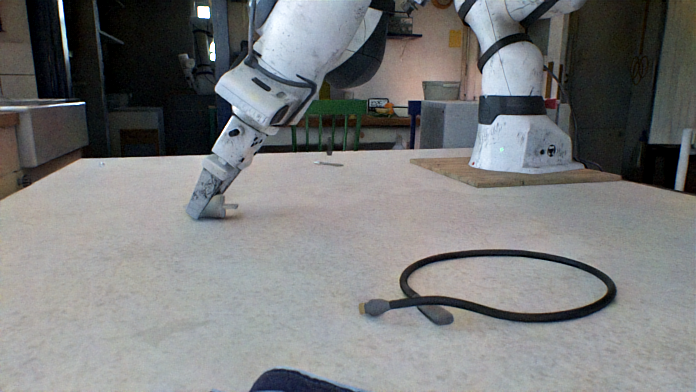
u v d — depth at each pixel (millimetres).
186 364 282
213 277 412
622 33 3808
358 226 569
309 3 478
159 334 316
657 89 3146
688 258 467
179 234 534
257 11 535
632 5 3777
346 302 365
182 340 309
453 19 3429
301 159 1114
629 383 266
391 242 510
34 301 364
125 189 770
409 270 416
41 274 417
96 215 611
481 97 929
